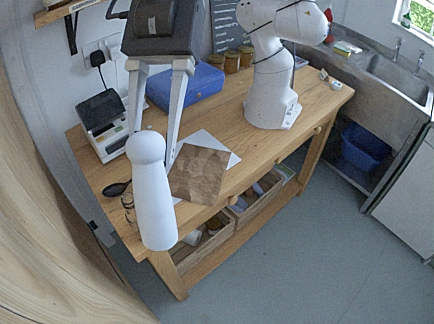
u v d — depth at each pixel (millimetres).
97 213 1053
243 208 1320
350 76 1112
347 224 1451
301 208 1526
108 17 237
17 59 440
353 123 1613
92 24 583
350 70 1089
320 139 1223
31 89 534
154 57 237
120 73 776
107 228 1163
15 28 377
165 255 657
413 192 1100
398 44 1158
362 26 1368
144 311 820
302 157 1832
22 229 225
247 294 1144
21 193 293
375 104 1080
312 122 817
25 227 241
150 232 249
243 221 1267
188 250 1164
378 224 1449
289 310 1084
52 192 588
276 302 1116
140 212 243
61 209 596
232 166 661
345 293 1136
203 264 1131
